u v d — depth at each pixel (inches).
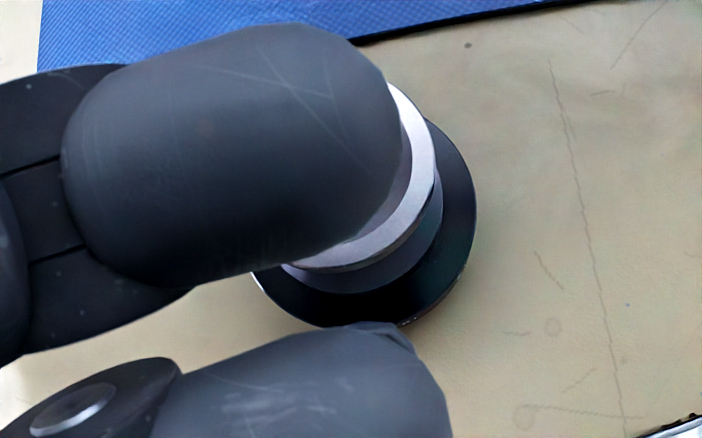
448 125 4.97
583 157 4.74
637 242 4.51
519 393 4.38
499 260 4.64
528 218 4.69
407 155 3.36
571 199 4.67
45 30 5.81
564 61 4.96
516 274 4.60
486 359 4.48
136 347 4.91
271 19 5.36
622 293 4.43
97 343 4.97
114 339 4.96
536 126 4.86
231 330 4.83
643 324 4.35
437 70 5.11
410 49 5.20
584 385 4.31
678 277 4.39
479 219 4.75
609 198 4.62
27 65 5.88
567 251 4.58
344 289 4.00
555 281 4.54
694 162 4.58
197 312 4.91
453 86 5.05
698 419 4.14
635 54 4.88
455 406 4.43
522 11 5.10
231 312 4.86
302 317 4.28
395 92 3.43
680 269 4.40
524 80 4.97
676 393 4.18
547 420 4.29
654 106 4.75
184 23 5.51
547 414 4.30
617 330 4.37
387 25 5.16
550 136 4.82
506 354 4.46
